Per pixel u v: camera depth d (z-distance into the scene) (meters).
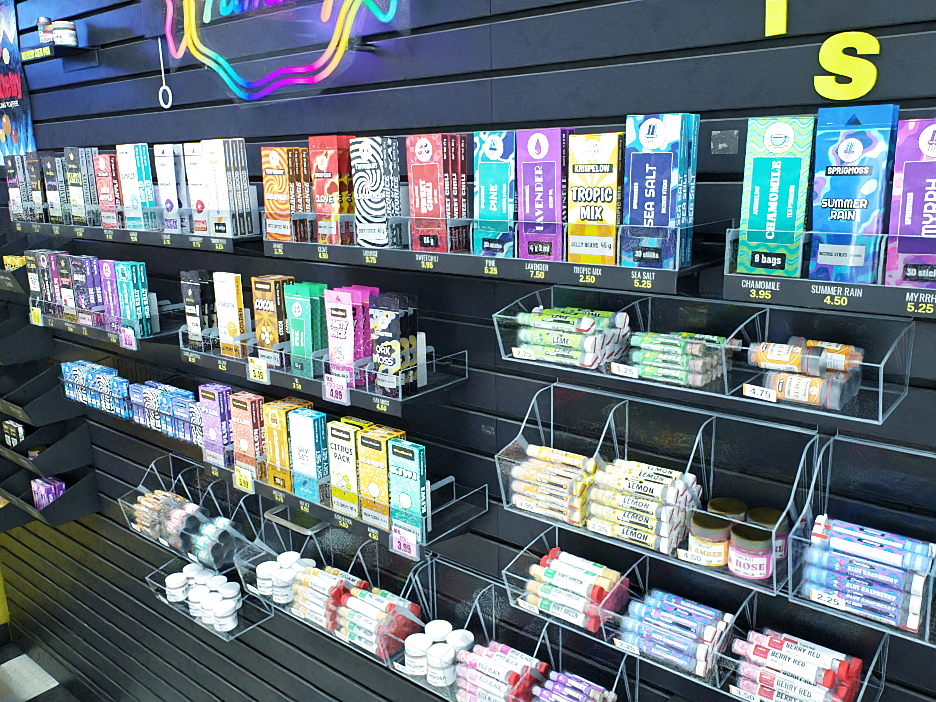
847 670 0.920
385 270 1.385
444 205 1.054
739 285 0.816
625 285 0.900
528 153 0.953
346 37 1.252
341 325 1.246
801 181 0.777
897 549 0.828
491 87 1.167
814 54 0.882
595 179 0.902
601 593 1.095
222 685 2.078
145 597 2.273
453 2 1.179
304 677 1.815
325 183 1.200
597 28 1.041
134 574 2.290
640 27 1.004
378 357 1.200
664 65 0.993
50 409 2.196
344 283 1.459
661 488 0.993
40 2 1.975
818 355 0.835
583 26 1.053
